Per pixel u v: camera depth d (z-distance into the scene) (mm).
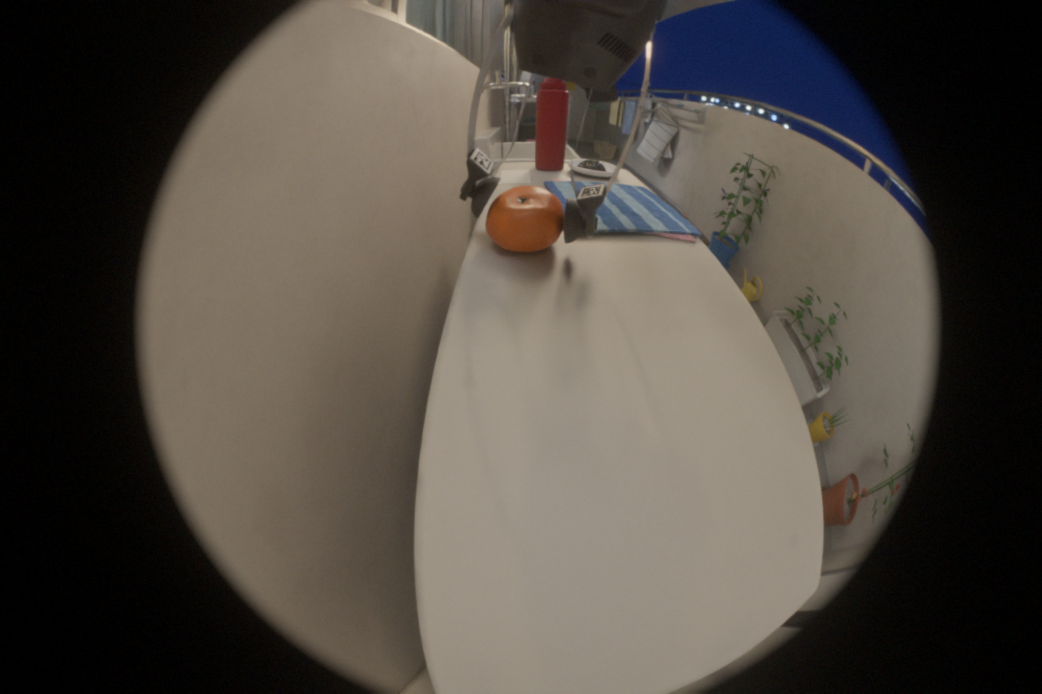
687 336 153
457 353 141
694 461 99
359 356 175
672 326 159
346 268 155
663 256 216
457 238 482
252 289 66
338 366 146
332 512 97
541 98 283
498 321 158
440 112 285
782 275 903
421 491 90
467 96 402
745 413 113
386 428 206
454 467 100
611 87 83
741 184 985
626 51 54
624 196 298
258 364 70
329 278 135
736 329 158
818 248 607
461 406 120
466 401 122
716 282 196
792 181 658
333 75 64
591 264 200
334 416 133
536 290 177
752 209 1051
